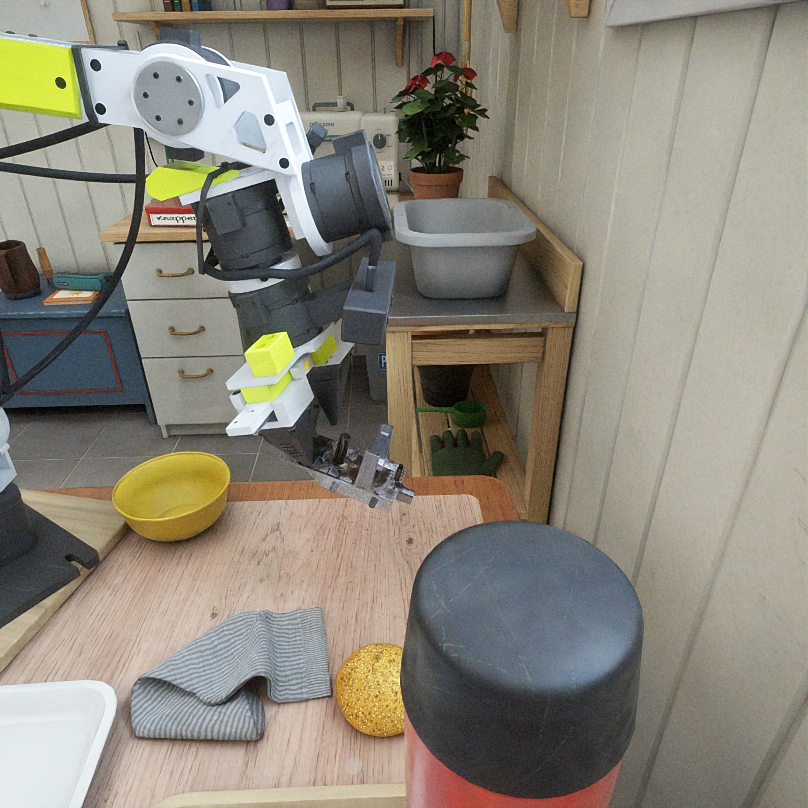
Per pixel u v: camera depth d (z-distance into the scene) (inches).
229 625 20.71
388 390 34.86
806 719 15.43
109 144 84.54
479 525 9.35
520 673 7.07
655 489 24.06
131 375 84.64
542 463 37.80
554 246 34.40
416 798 9.39
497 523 9.37
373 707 17.58
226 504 27.57
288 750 17.68
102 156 85.23
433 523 26.26
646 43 23.57
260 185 16.29
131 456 81.33
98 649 20.82
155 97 14.38
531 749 7.25
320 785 16.81
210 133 14.87
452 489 28.36
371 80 81.72
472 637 7.50
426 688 7.86
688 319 20.90
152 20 70.99
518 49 45.30
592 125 30.16
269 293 17.20
